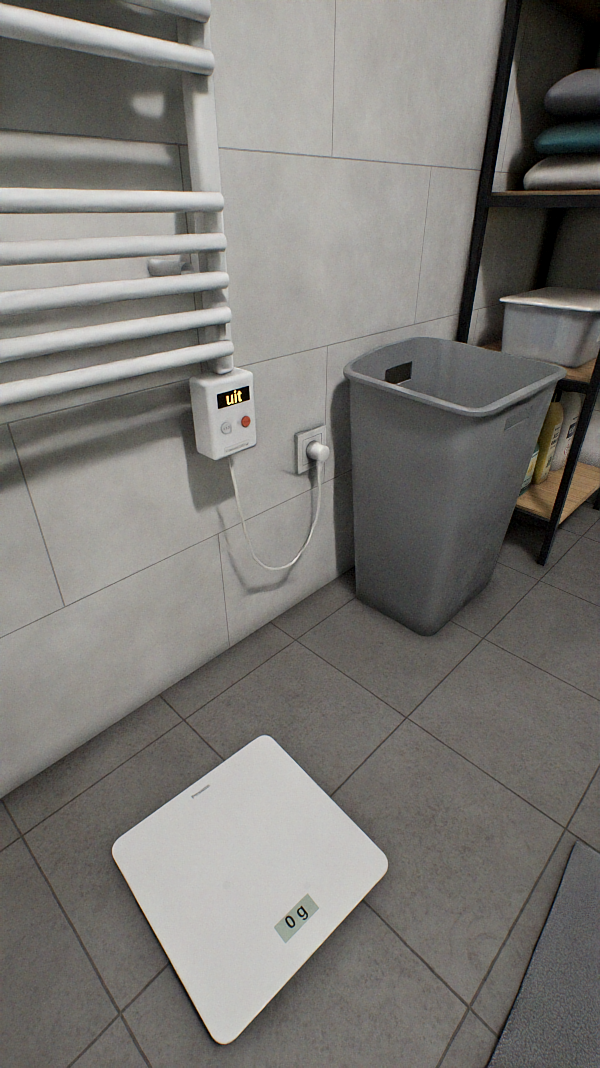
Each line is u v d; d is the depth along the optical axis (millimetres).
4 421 653
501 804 855
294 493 1118
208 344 717
